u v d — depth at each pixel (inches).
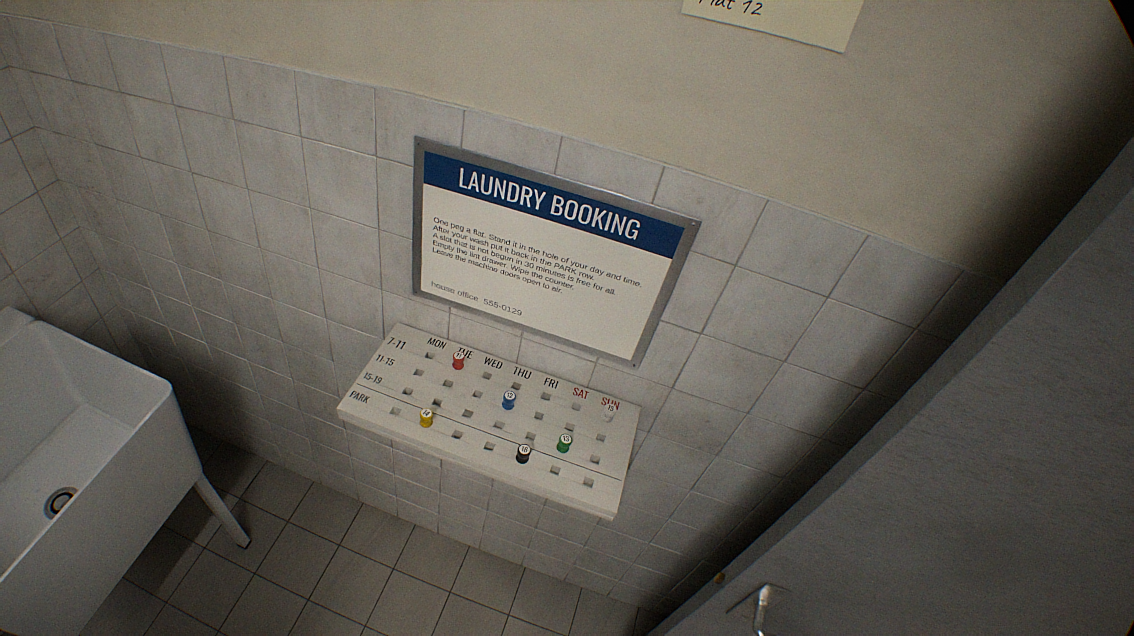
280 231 43.42
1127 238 12.86
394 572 68.47
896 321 31.17
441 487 63.50
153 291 56.66
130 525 43.47
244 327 54.90
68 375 51.38
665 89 27.33
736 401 39.74
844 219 28.53
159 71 36.22
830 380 35.65
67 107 41.79
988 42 20.73
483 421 40.06
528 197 33.56
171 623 59.25
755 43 24.39
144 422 41.50
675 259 33.11
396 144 34.49
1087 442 17.19
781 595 30.81
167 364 67.56
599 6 25.60
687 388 40.48
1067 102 20.92
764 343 35.51
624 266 34.65
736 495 47.12
